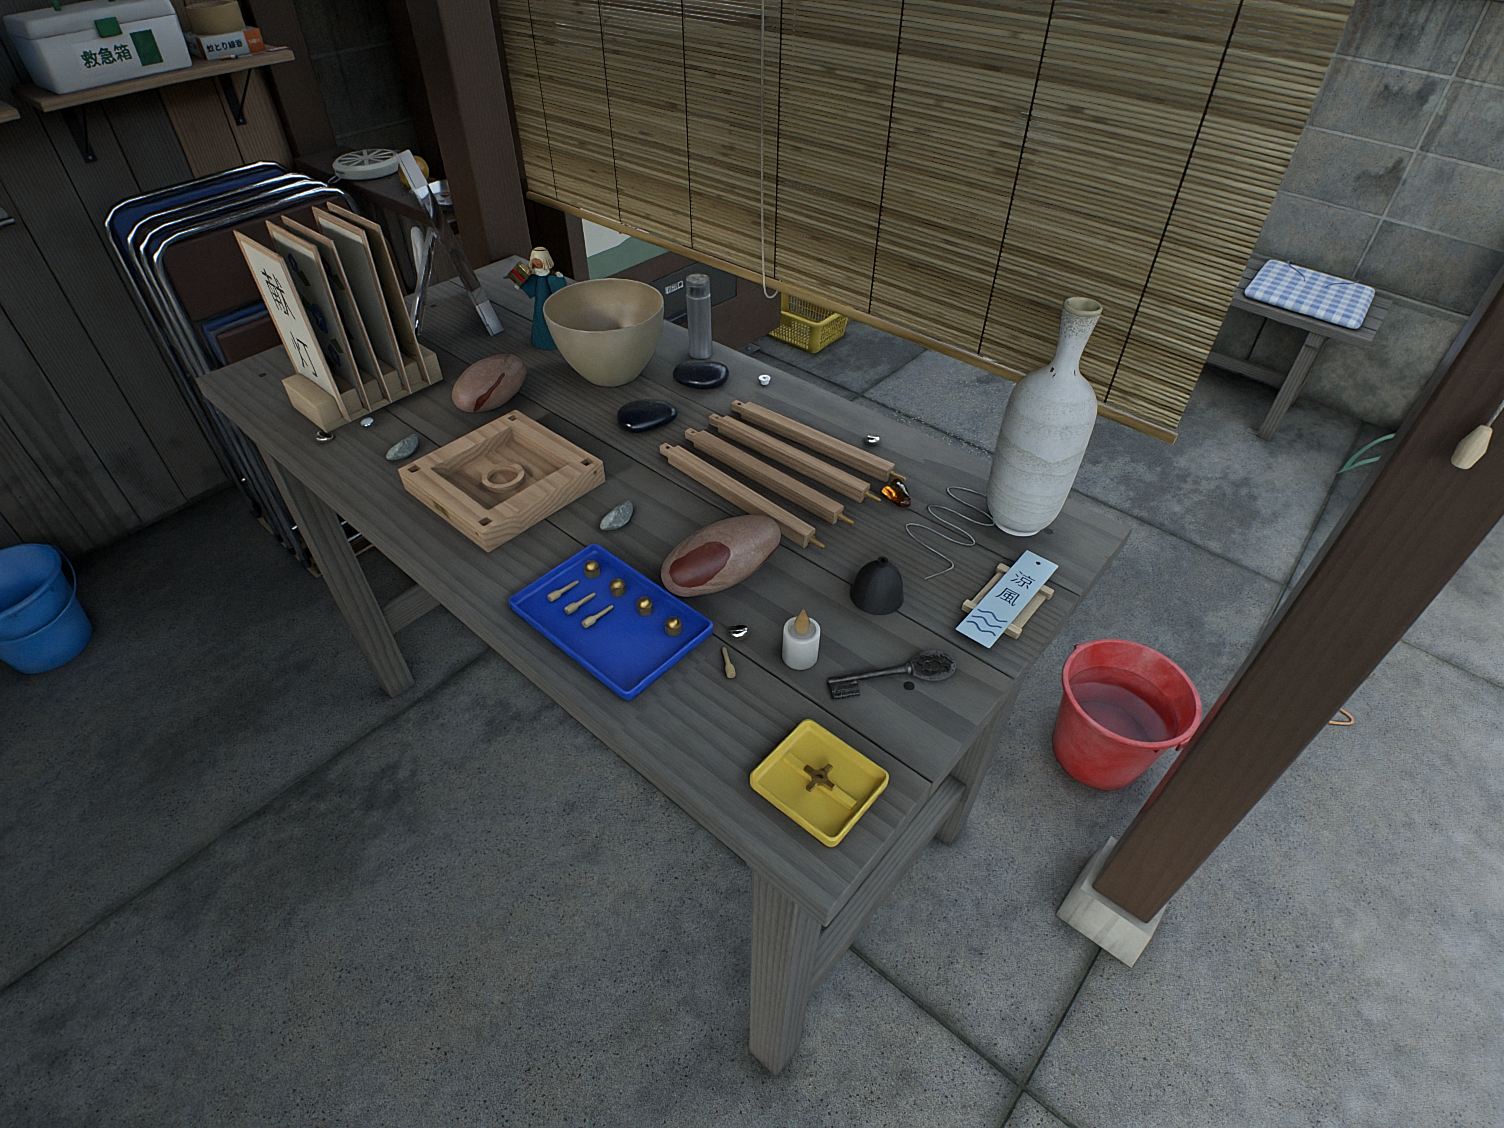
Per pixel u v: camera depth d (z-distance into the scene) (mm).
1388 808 1583
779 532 905
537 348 1317
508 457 1077
